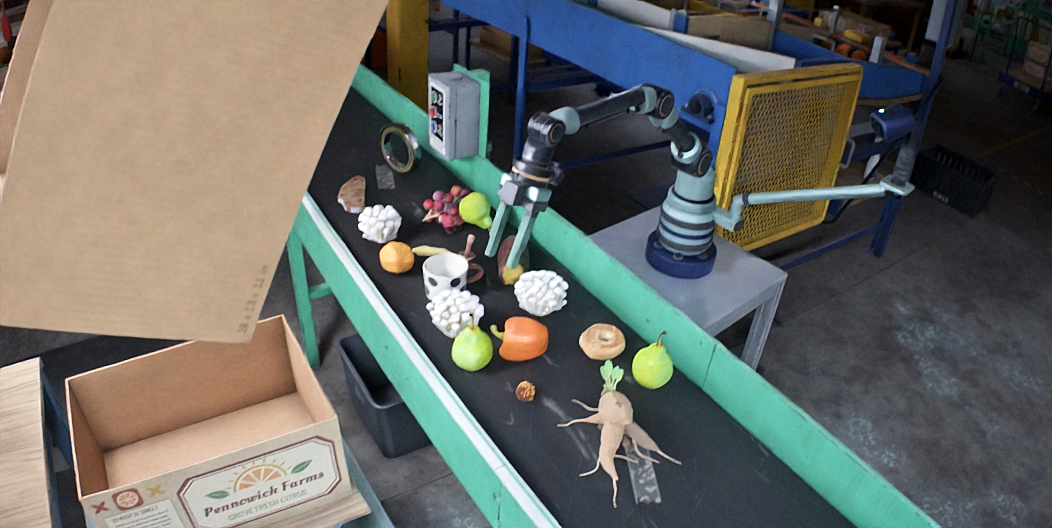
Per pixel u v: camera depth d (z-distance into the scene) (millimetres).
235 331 635
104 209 489
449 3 3373
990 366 2522
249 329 645
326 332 2536
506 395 1213
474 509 1920
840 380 2444
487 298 1447
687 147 1461
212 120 515
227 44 490
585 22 2510
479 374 1254
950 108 5576
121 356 2311
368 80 2354
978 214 3741
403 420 1976
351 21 550
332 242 1530
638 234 1809
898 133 1114
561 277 1526
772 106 2155
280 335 1217
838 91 2226
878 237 3185
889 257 3223
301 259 2110
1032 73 6330
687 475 1075
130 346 2363
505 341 1263
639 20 2757
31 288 473
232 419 1224
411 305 1413
